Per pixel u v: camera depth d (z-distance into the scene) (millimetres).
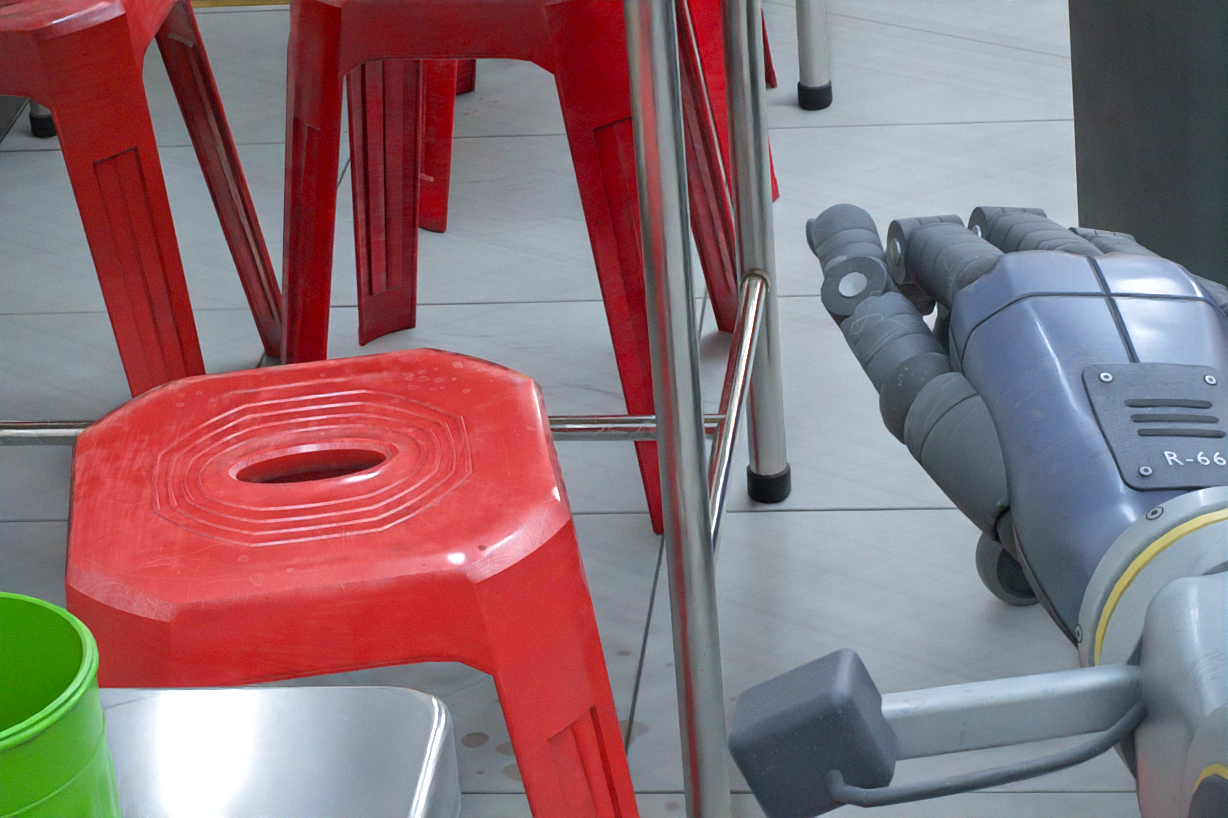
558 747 1731
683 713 2112
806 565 2518
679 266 1955
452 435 1802
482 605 1679
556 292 2996
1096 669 623
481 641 1686
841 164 3208
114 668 1695
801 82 3334
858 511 2587
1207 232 2105
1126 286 715
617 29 2465
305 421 1833
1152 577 630
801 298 2943
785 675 603
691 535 2042
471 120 3389
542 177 3239
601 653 1754
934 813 2208
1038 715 614
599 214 2488
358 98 2773
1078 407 684
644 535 2580
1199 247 2114
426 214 3139
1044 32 3483
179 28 2714
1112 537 661
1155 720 617
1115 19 2128
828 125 3301
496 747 2325
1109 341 699
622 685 2385
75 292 3084
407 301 2933
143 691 1017
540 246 3091
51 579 2593
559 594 1719
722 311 2879
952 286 731
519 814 2246
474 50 2452
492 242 3108
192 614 1663
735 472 2661
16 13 2480
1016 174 3153
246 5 3759
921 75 3402
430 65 3094
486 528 1700
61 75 2464
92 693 844
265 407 1851
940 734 606
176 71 2757
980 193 3119
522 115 3390
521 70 3505
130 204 2519
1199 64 2049
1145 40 2094
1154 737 619
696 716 2107
